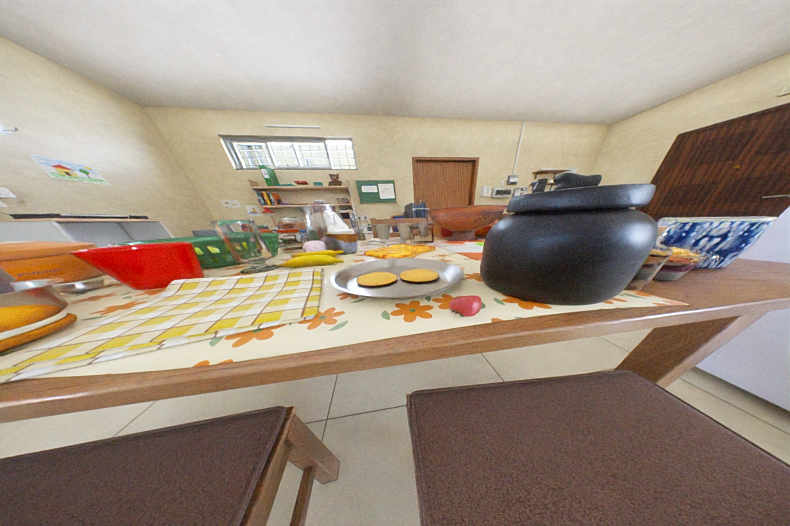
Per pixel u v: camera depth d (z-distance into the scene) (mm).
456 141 2394
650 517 166
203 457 221
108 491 195
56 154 1257
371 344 120
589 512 169
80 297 224
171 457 222
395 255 363
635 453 210
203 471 208
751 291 174
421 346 116
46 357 111
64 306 195
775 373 480
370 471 415
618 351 743
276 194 2293
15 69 1158
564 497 178
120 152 1593
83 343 123
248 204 2399
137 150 1716
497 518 168
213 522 172
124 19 1065
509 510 172
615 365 676
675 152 2083
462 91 1780
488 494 183
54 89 1296
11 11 1006
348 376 672
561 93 1865
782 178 1570
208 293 205
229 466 212
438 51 1344
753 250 489
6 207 1053
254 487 200
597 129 2583
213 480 200
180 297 198
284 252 523
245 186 2293
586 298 144
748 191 1720
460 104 1983
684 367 322
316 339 126
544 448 217
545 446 219
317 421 523
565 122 2461
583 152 2717
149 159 1800
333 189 2423
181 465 214
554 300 153
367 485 393
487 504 177
